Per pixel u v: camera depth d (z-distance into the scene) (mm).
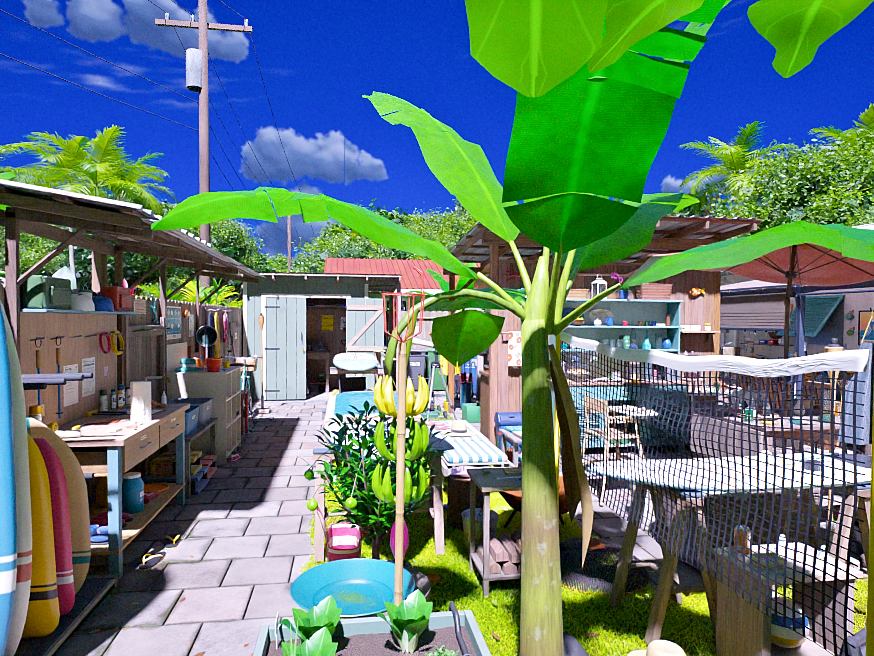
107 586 3224
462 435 5938
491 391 6981
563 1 161
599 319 7113
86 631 2866
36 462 2543
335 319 12840
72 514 2985
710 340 7417
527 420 2159
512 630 2914
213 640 2799
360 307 11023
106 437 3461
